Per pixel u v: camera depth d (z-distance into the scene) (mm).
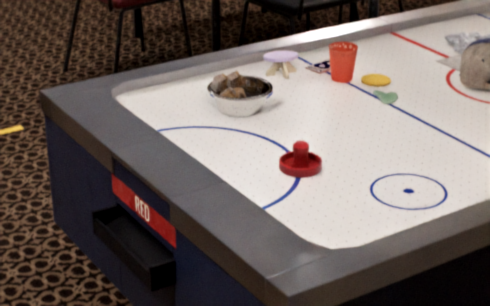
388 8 5818
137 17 5290
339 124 2478
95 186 2427
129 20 5605
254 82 2598
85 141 2400
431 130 2447
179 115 2525
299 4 4321
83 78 4813
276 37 5345
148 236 2268
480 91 2676
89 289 3176
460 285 2020
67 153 2542
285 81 2733
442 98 2630
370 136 2415
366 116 2522
